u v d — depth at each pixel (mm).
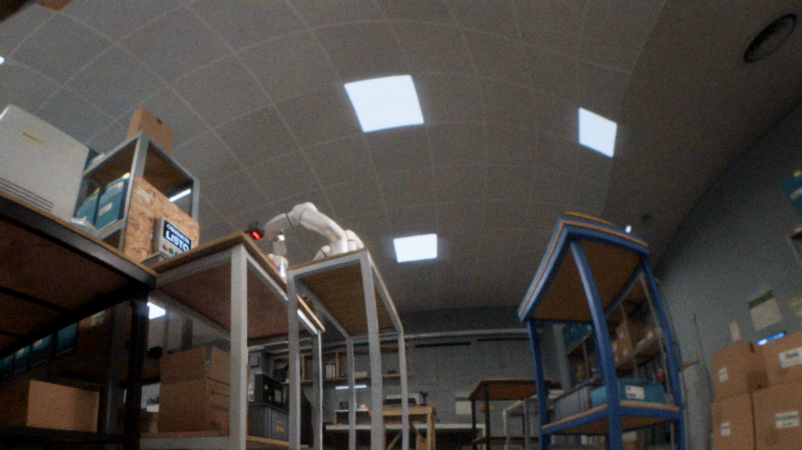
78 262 1001
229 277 1290
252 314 1653
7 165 716
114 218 1399
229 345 7718
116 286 1189
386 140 2004
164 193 1902
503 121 1163
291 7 806
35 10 591
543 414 1045
